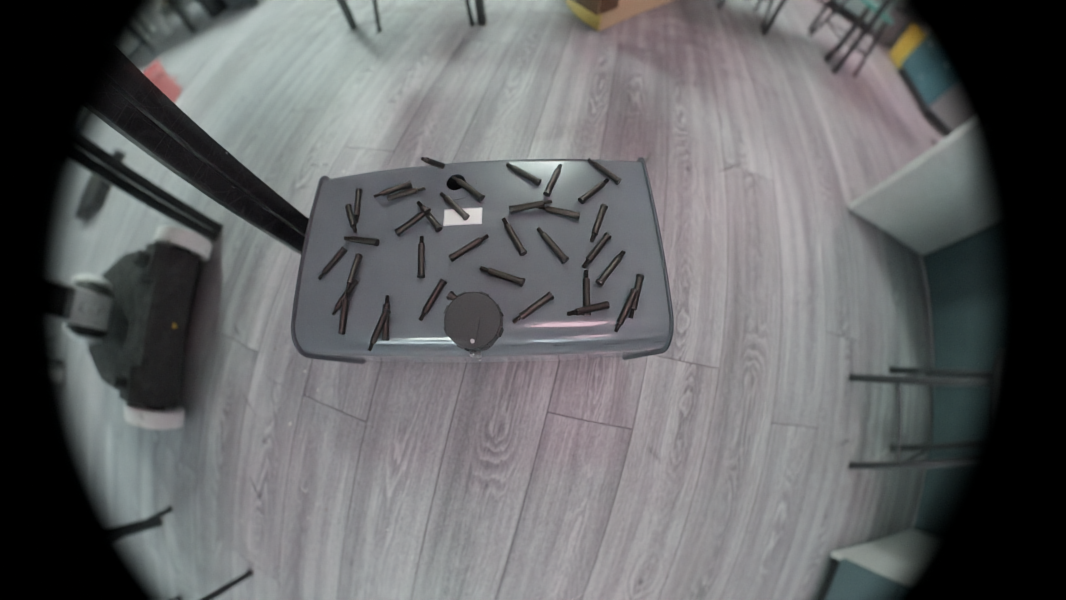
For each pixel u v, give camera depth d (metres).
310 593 0.494
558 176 0.478
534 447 0.615
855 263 0.724
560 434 0.622
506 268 0.439
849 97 0.971
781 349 0.660
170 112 0.190
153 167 0.872
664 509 0.573
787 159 0.818
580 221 0.458
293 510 0.557
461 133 0.816
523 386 0.648
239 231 0.751
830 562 0.486
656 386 0.645
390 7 1.053
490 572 0.538
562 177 0.478
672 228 0.741
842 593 0.367
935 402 0.562
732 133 0.835
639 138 0.814
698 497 0.576
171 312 0.559
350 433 0.616
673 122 0.836
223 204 0.322
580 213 0.461
